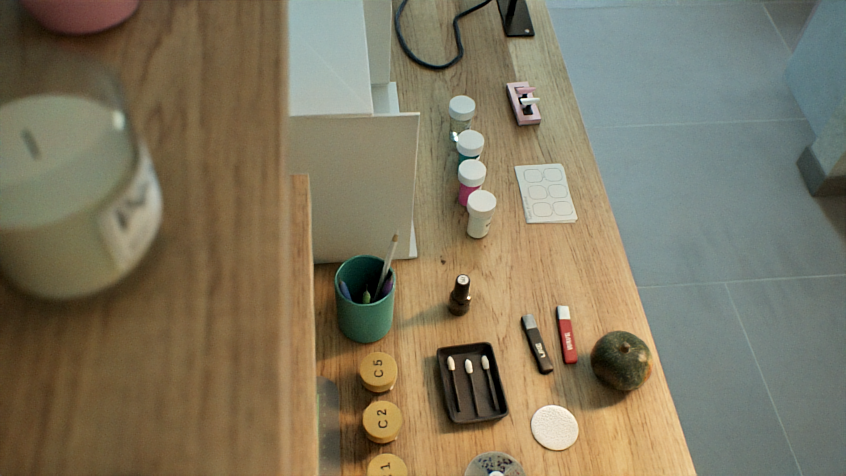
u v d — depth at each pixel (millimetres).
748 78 2755
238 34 412
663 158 2504
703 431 1951
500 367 957
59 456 273
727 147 2547
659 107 2645
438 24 1345
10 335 300
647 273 2231
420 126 1196
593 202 1122
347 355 957
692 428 1954
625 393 944
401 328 983
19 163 283
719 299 2190
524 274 1042
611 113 2616
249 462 275
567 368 961
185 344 302
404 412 916
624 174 2455
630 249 2280
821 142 2394
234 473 273
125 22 413
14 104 300
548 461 889
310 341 601
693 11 2970
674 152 2522
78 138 291
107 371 293
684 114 2630
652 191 2418
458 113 1127
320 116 828
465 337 980
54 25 395
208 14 420
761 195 2430
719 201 2407
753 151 2542
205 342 303
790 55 2842
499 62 1293
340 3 939
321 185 914
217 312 311
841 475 1899
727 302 2185
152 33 409
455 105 1133
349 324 938
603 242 1080
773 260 2281
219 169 355
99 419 282
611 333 944
